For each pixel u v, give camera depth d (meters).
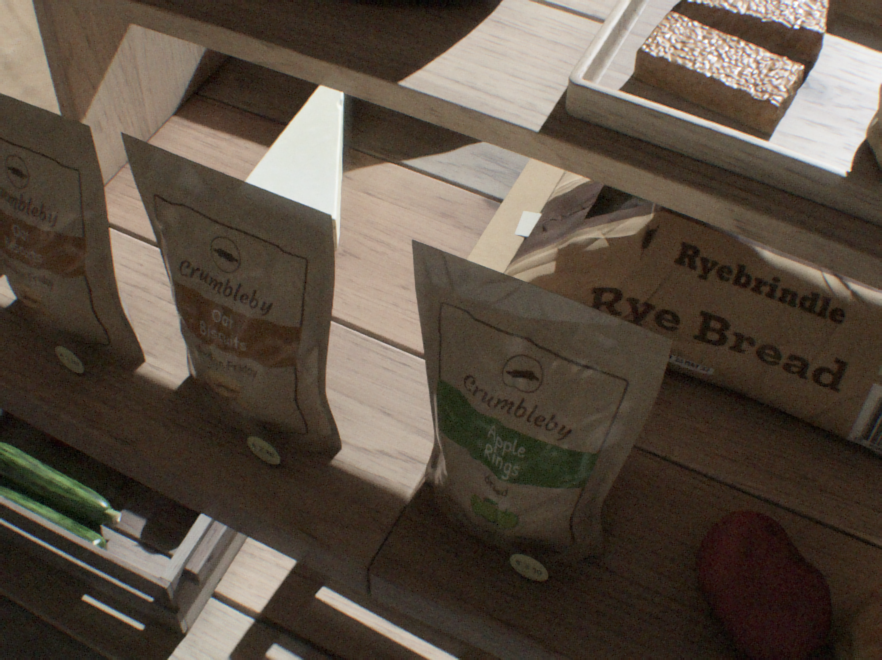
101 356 0.704
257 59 0.613
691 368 0.683
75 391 0.696
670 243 0.645
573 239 0.691
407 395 0.698
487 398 0.548
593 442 0.536
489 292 0.518
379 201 0.797
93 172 0.588
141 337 0.722
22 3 0.943
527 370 0.532
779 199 0.535
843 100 0.572
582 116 0.561
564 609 0.613
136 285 0.749
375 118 0.850
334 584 1.301
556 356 0.521
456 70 0.588
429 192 0.803
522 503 0.575
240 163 0.819
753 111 0.547
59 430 0.701
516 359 0.530
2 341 0.719
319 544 0.636
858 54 0.596
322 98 0.815
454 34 0.606
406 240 0.775
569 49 0.600
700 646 0.600
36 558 1.311
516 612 0.612
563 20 0.616
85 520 1.313
